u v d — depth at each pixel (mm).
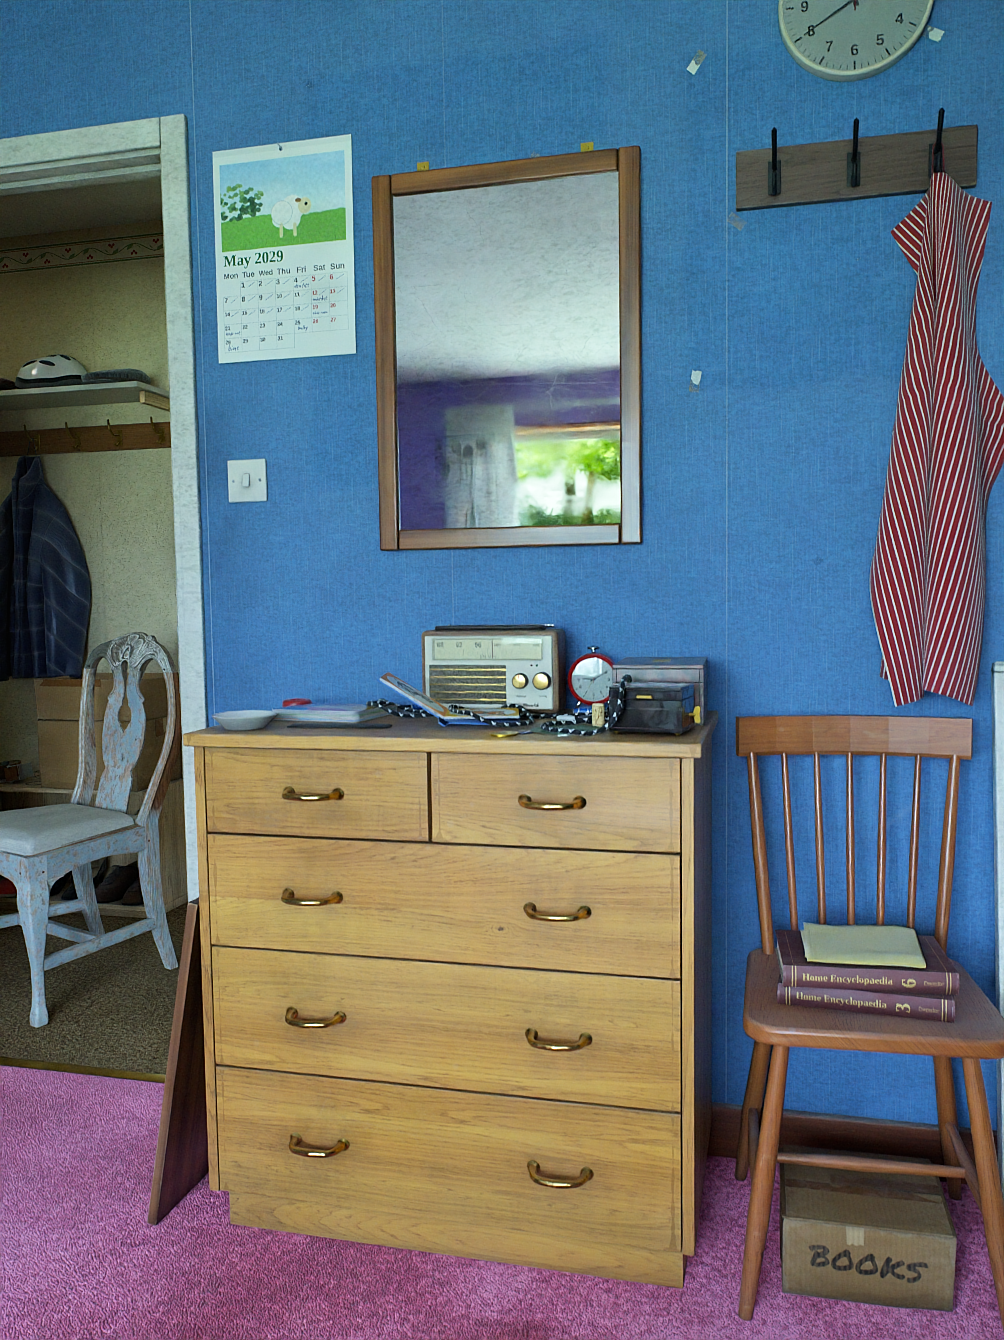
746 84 1906
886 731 1859
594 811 1608
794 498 1939
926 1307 1600
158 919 3085
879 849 1855
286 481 2180
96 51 2212
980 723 1891
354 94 2084
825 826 1969
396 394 2097
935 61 1829
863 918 1965
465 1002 1682
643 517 2008
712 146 1928
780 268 1916
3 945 3373
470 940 1672
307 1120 1766
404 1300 1645
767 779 1989
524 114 2007
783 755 1888
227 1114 1802
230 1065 1803
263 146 2134
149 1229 1842
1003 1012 1751
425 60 2045
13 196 3493
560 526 2027
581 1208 1660
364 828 1702
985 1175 1530
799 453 1931
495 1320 1600
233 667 2241
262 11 2117
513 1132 1678
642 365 1988
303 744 1701
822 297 1902
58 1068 2471
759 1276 1593
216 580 2235
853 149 1817
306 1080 1761
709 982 1955
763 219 1916
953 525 1760
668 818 1581
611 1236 1651
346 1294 1664
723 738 2003
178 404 2210
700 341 1959
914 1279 1599
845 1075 1994
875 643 1924
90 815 2978
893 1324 1577
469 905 1668
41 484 3842
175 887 3757
